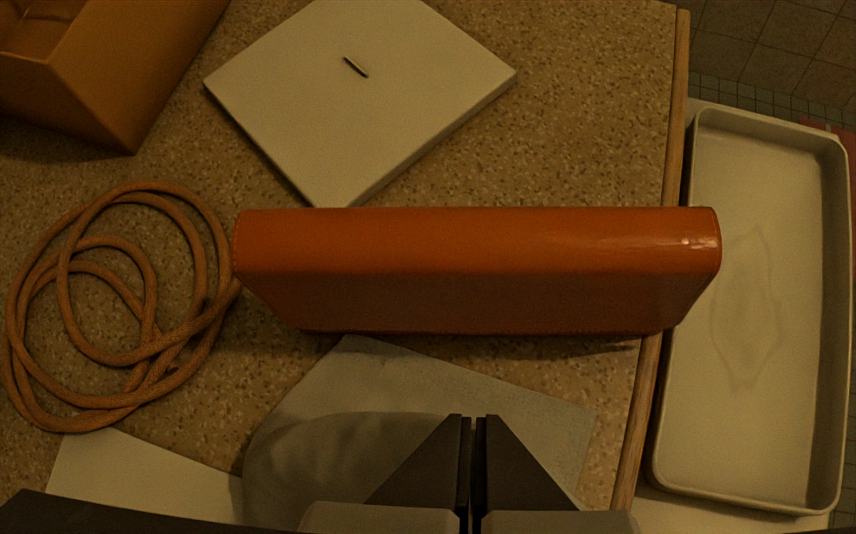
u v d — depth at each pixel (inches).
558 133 15.08
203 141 16.16
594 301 10.44
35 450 13.20
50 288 14.91
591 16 16.53
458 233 9.49
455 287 10.08
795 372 13.87
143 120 16.09
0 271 15.33
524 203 14.42
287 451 9.38
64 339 14.29
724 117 16.09
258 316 14.00
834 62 49.72
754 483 12.99
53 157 16.67
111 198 15.24
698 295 10.00
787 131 15.64
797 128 15.45
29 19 19.09
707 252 8.99
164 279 14.63
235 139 16.06
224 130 16.22
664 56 15.75
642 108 15.15
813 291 14.61
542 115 15.34
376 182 14.54
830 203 15.42
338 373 13.12
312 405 12.70
